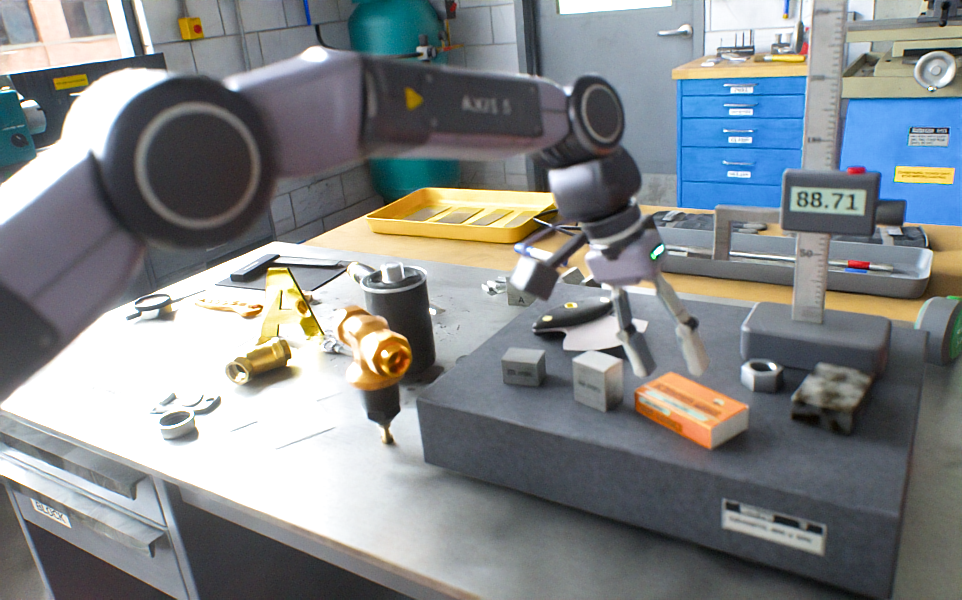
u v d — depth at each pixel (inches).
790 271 42.71
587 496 24.53
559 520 25.29
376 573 27.38
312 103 14.94
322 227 164.51
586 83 20.11
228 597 36.46
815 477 20.89
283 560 39.38
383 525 25.94
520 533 24.88
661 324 30.88
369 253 54.04
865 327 26.02
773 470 21.35
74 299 12.79
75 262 12.67
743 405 23.18
